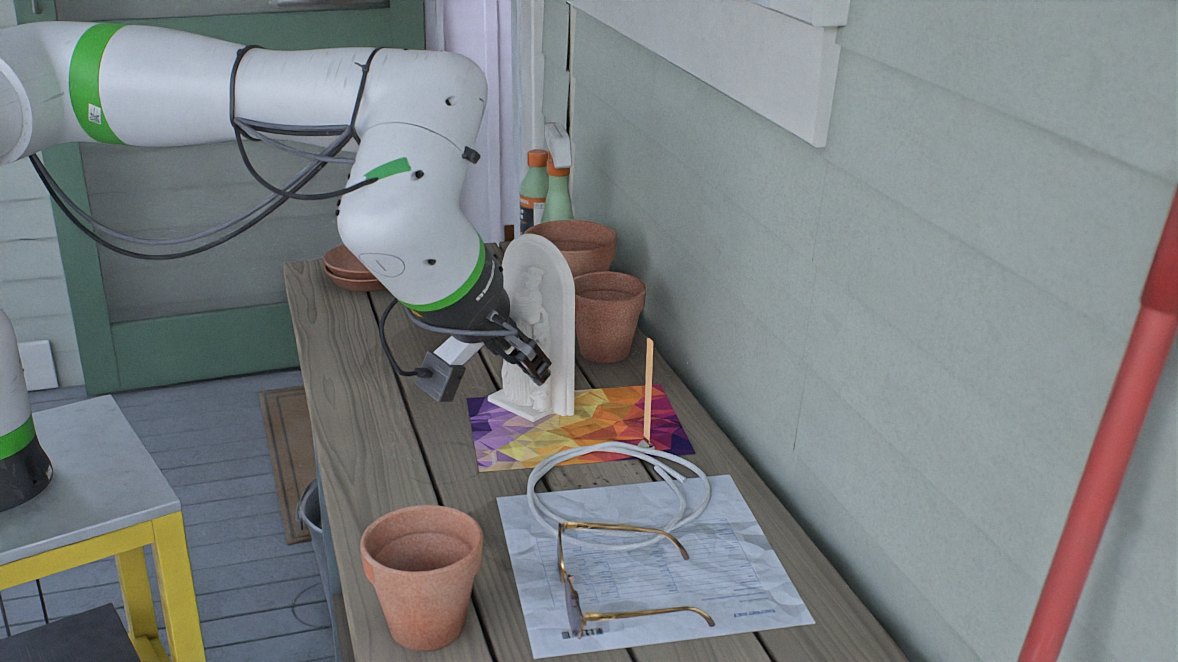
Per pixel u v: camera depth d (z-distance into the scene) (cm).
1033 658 76.7
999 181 84.6
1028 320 83.4
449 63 111.8
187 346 308.8
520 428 133.7
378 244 104.8
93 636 172.6
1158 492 72.5
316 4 283.3
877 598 109.2
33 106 113.7
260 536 251.6
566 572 104.3
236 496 265.4
